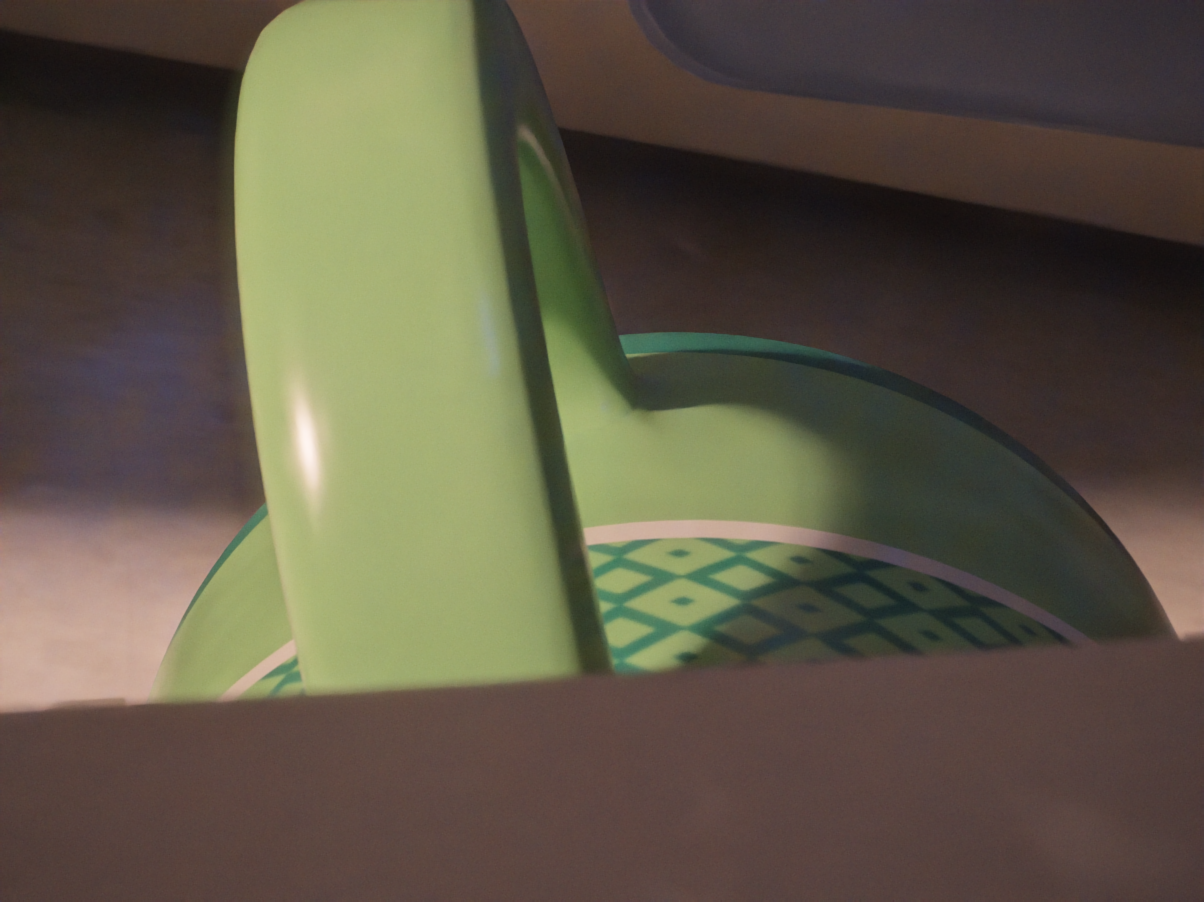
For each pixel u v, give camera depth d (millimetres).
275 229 121
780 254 536
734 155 535
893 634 146
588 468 168
